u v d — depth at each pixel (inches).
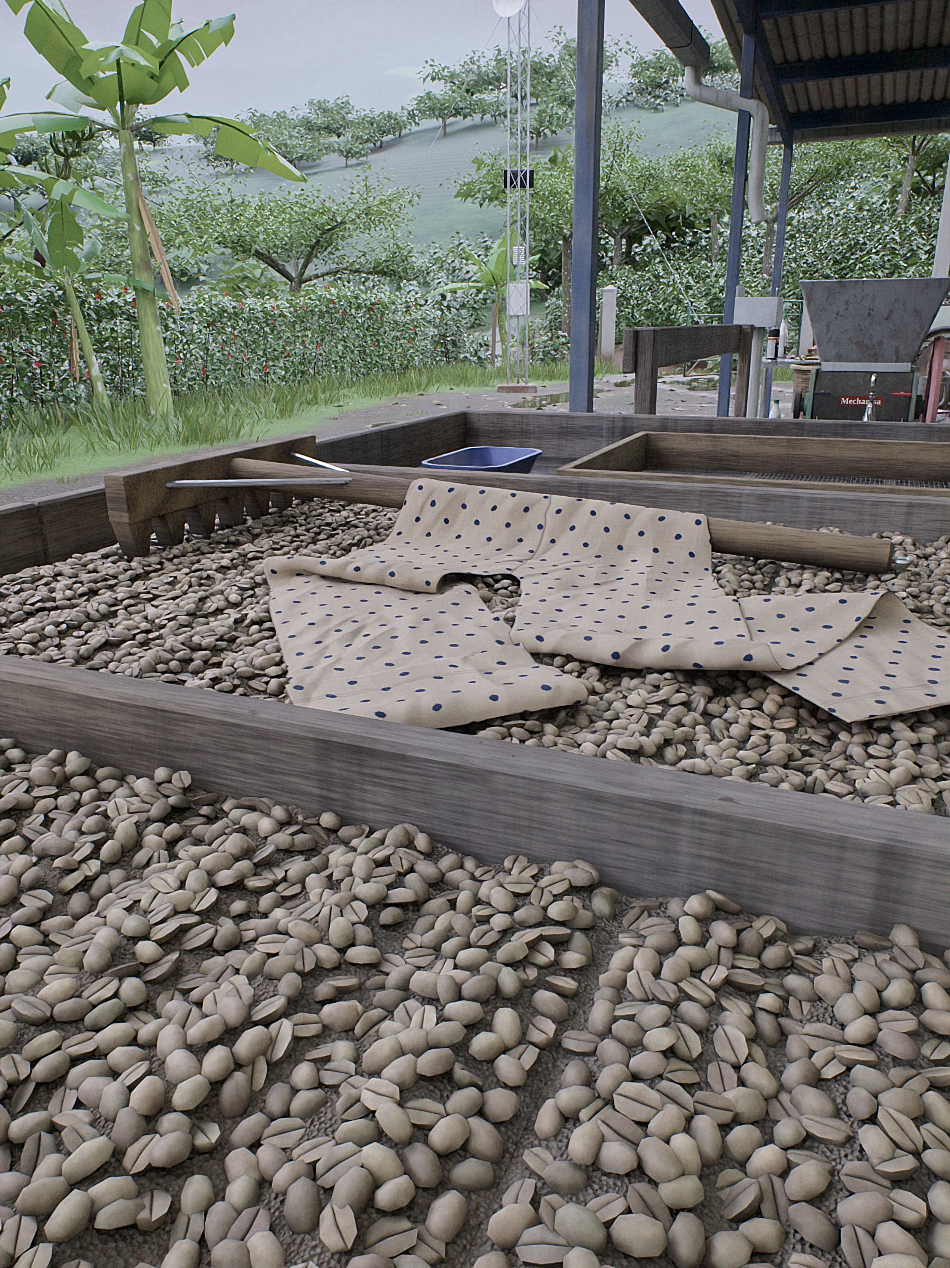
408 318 734.62
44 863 13.35
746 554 28.58
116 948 11.45
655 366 59.55
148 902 12.28
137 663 20.84
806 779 16.03
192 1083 9.13
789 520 34.23
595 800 12.85
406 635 21.83
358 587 25.88
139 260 403.00
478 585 26.61
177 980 11.25
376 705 17.38
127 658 21.48
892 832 11.46
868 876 11.64
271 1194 8.41
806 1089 9.28
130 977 10.97
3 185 352.38
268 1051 9.87
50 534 31.64
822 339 115.12
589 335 106.60
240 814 14.67
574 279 105.32
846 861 11.69
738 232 194.88
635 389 59.85
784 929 12.00
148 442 320.33
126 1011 10.68
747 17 176.26
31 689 16.75
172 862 13.46
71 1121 9.06
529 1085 9.67
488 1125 8.96
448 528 31.22
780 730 17.52
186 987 11.08
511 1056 9.83
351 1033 10.45
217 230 1288.81
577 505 29.96
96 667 21.12
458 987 10.66
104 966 10.93
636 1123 8.88
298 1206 7.93
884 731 17.32
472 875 13.15
